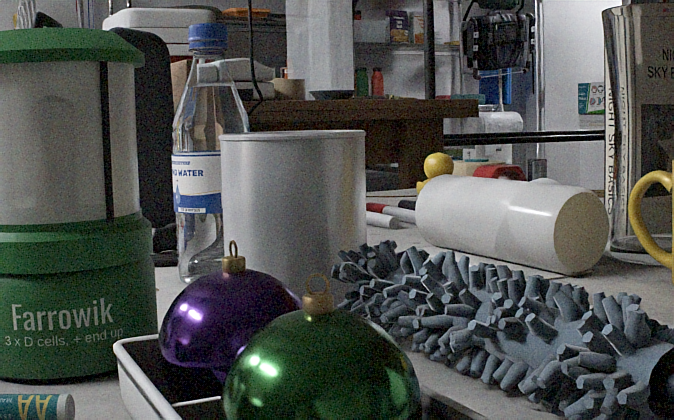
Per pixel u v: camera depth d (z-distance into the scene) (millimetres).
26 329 384
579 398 311
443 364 414
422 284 404
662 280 596
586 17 5186
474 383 382
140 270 419
